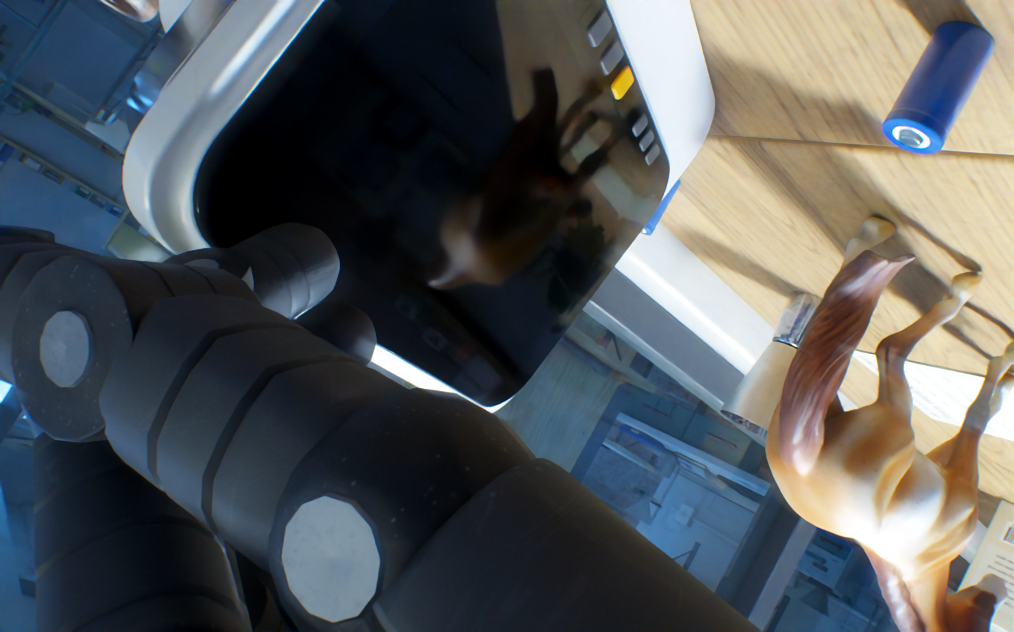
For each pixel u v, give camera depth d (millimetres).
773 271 509
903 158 315
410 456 86
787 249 464
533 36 233
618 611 77
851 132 317
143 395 101
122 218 3364
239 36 174
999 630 709
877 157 324
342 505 84
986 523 874
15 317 113
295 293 182
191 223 184
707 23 302
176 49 200
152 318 104
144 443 101
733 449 3579
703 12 297
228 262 175
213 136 176
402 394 96
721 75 330
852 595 3424
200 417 97
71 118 6133
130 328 103
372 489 84
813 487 346
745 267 531
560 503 86
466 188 247
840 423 345
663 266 550
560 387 2290
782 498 782
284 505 89
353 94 197
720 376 662
